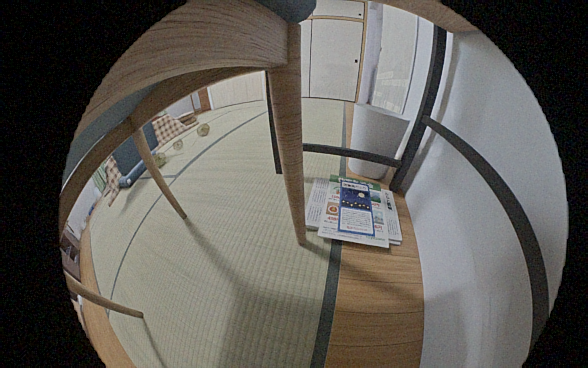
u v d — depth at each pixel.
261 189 0.477
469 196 0.179
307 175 0.528
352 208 0.407
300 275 0.311
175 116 2.134
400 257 0.340
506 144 0.063
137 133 0.118
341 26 0.823
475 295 0.122
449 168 0.240
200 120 1.620
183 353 0.152
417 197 0.394
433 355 0.145
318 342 0.224
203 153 0.695
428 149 0.324
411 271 0.315
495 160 0.099
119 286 0.172
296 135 0.142
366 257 0.341
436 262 0.262
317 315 0.259
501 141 0.072
